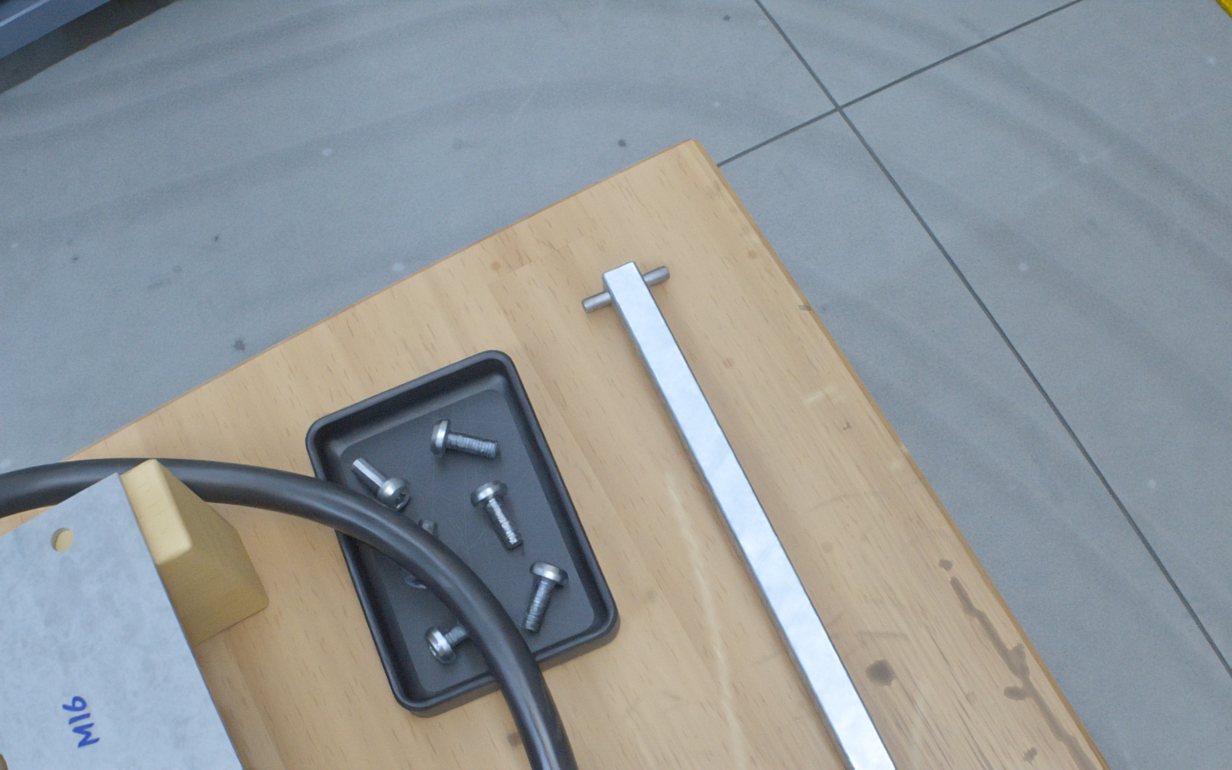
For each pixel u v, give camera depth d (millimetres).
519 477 405
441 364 421
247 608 389
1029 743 379
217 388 421
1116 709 1277
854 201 1458
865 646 389
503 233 435
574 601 393
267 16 1566
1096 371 1388
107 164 1506
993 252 1435
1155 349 1395
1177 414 1371
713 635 391
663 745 382
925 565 396
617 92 1512
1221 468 1351
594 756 381
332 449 409
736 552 399
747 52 1525
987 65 1513
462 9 1558
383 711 387
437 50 1539
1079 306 1412
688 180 439
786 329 421
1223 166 1465
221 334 1429
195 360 1420
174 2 1581
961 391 1385
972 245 1438
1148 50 1518
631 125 1497
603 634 377
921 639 389
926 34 1529
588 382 417
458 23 1551
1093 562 1324
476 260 432
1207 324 1403
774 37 1531
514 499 403
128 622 325
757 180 1470
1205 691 1279
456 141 1497
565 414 414
